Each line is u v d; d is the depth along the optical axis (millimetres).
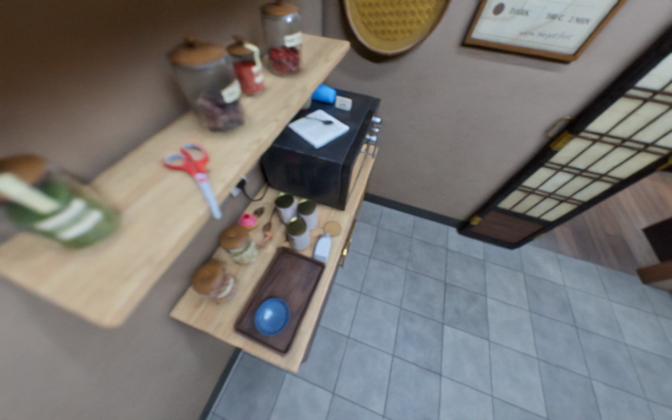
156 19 413
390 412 1191
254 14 639
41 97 310
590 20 775
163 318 653
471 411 1207
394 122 1333
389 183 1751
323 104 879
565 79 924
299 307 681
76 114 349
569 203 1290
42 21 292
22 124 302
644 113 876
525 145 1182
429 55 1017
